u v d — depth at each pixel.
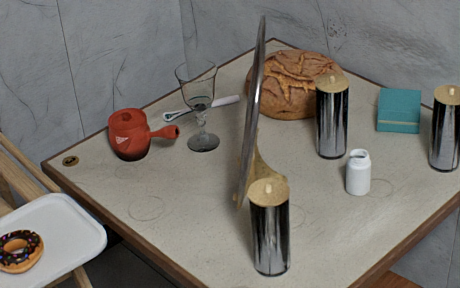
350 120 1.697
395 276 1.714
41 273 1.379
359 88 1.799
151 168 1.606
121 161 1.632
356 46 1.831
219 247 1.404
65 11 2.023
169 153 1.644
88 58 2.143
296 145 1.637
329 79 1.523
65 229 1.473
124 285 2.367
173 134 1.575
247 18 2.092
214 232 1.437
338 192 1.505
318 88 1.503
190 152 1.642
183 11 2.303
